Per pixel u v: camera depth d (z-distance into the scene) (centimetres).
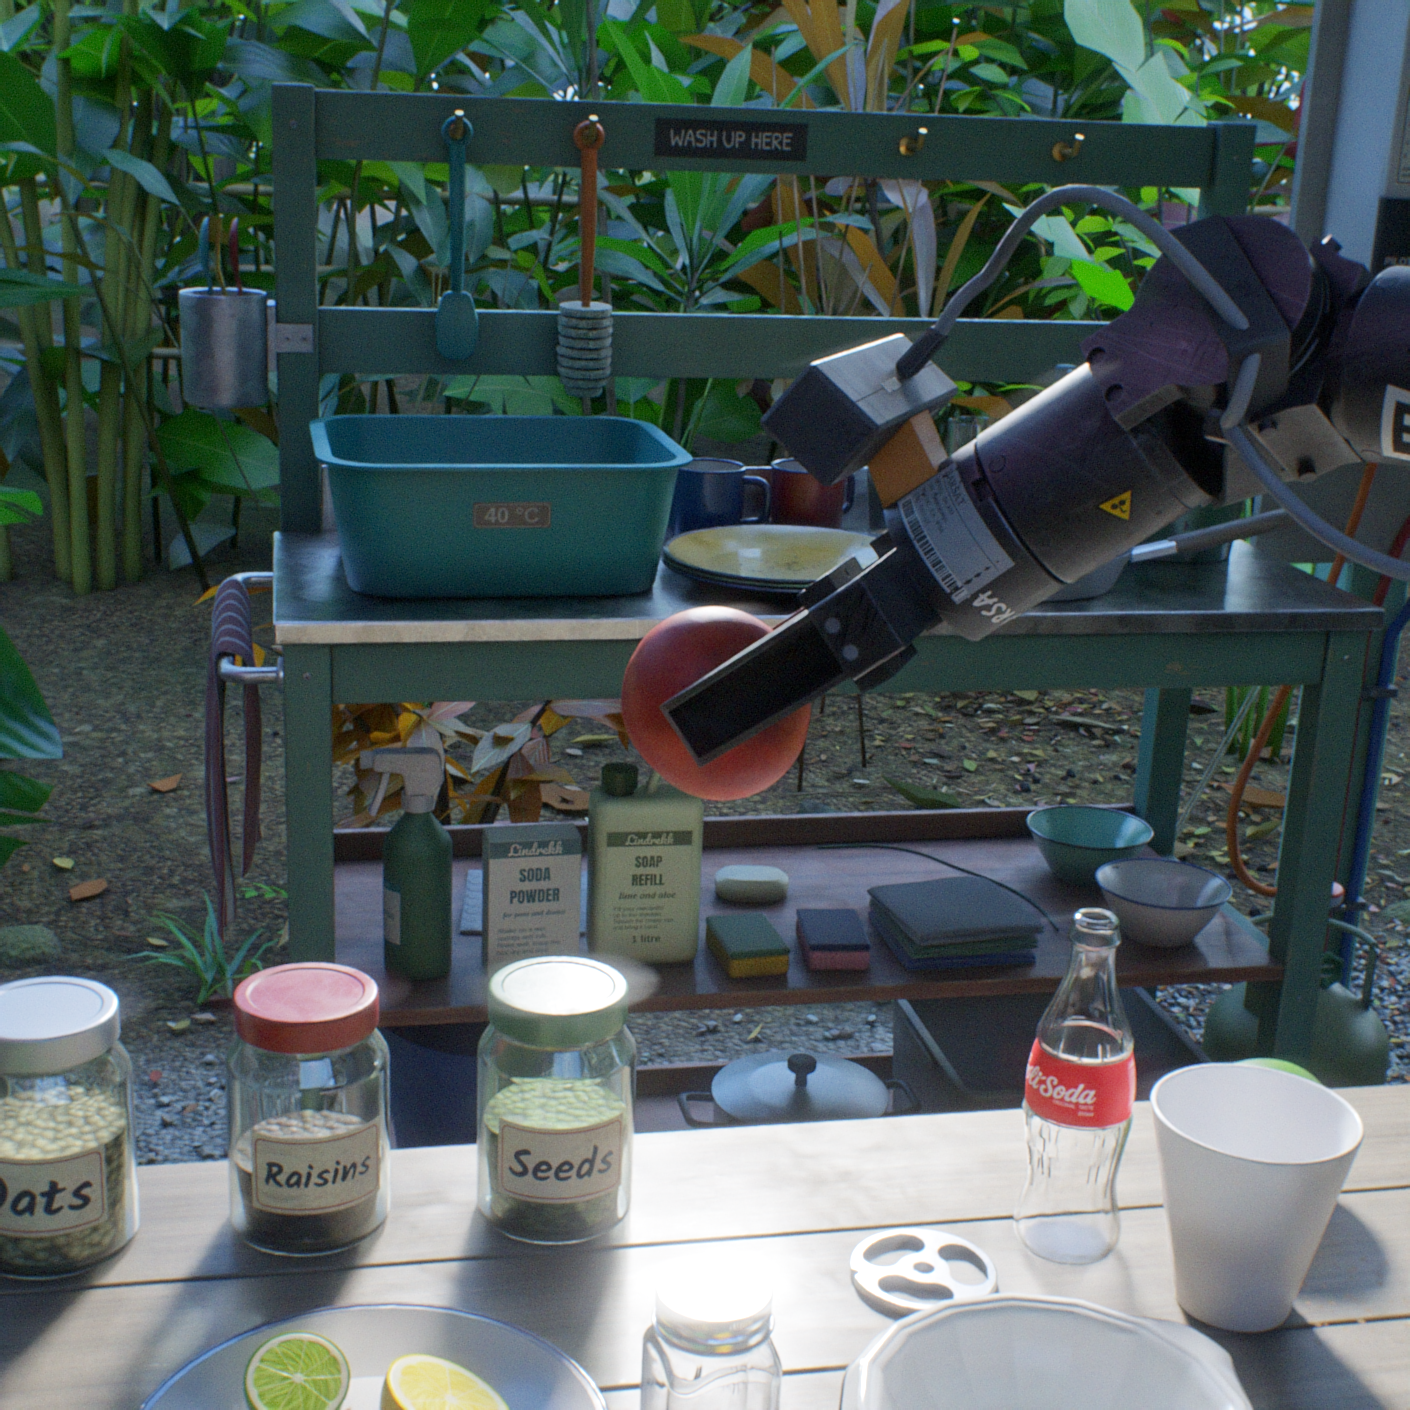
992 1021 253.0
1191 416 63.1
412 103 211.8
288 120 208.5
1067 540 63.9
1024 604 66.1
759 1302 74.5
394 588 192.9
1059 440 63.1
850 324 228.9
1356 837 268.7
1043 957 217.6
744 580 196.9
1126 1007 251.1
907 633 62.1
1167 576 216.9
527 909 205.4
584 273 217.0
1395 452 58.8
